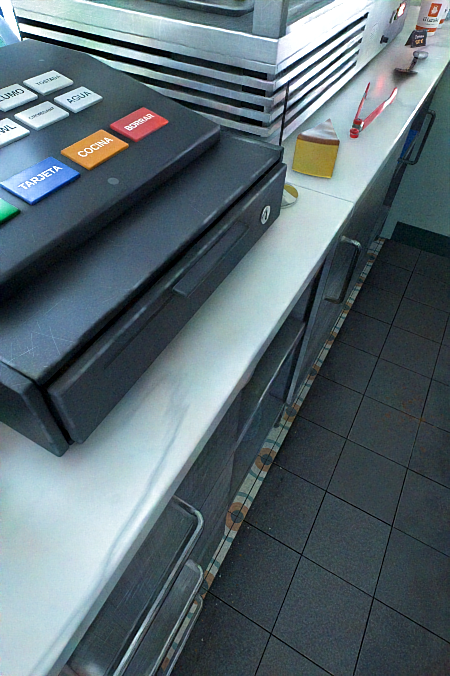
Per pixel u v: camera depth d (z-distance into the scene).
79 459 0.335
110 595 0.382
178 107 0.482
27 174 0.357
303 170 0.652
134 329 0.326
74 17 0.671
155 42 0.631
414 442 1.376
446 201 1.880
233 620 1.034
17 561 0.286
